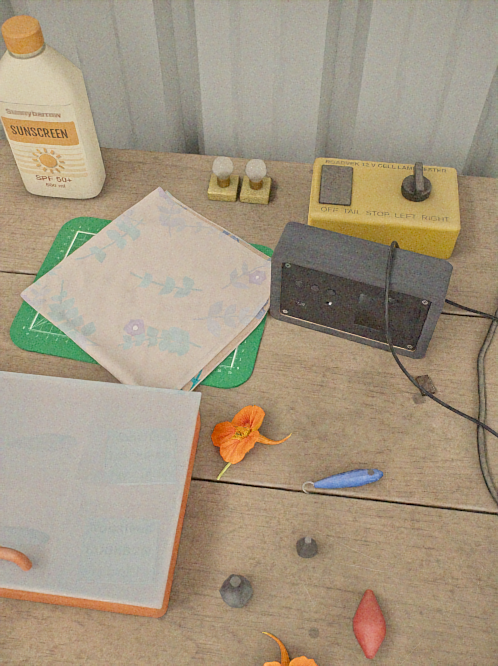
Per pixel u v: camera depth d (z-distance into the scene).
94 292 0.688
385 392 0.628
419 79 0.787
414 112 0.823
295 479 0.582
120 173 0.795
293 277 0.616
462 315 0.681
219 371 0.639
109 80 0.841
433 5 0.714
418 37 0.745
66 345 0.657
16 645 0.510
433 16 0.724
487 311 0.678
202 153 0.932
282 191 0.776
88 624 0.518
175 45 0.820
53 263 0.715
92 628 0.517
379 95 0.810
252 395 0.628
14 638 0.513
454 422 0.610
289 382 0.635
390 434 0.604
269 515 0.564
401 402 0.622
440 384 0.632
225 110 0.856
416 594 0.528
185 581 0.535
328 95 0.841
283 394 0.628
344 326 0.647
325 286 0.610
